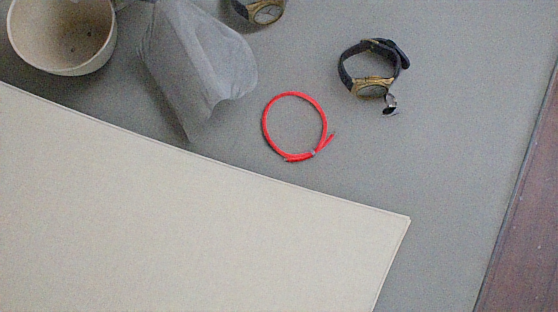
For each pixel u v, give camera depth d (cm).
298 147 55.3
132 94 56.1
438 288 53.5
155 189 45.0
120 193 44.6
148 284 44.0
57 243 44.1
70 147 46.3
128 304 43.8
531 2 58.0
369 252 46.7
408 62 54.4
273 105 55.9
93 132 47.8
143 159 46.6
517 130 56.1
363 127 55.8
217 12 57.3
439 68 56.8
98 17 55.6
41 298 43.7
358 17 57.4
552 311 115.8
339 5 57.6
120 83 56.2
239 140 55.3
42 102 49.5
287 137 55.4
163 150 48.3
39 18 53.5
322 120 55.8
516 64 57.0
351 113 56.0
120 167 45.6
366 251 46.6
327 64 56.7
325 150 55.3
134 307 43.7
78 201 44.4
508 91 56.6
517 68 57.0
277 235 44.8
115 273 44.2
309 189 49.8
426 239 54.1
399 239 48.9
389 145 55.5
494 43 57.3
